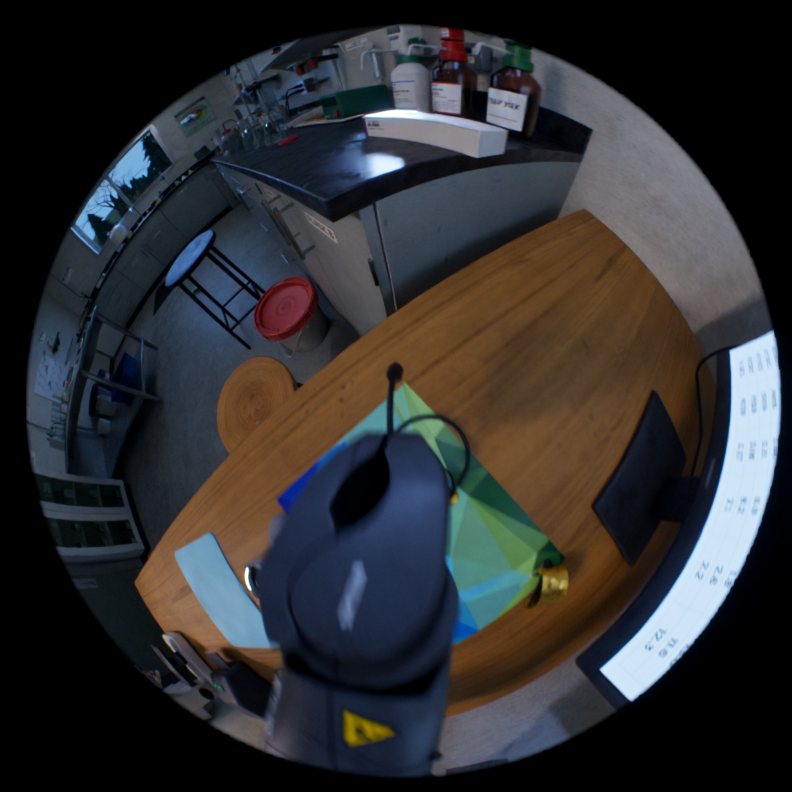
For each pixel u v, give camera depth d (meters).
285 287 0.942
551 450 0.229
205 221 1.556
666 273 0.233
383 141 0.181
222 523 0.239
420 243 0.273
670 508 0.143
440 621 0.051
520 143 0.175
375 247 0.237
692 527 0.071
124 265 0.941
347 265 0.351
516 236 0.400
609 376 0.239
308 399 0.265
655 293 0.260
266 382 0.601
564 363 0.249
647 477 0.191
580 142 0.159
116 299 1.101
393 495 0.088
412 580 0.056
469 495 0.228
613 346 0.247
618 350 0.245
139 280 1.300
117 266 0.841
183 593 0.208
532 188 0.266
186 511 0.246
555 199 0.330
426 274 0.346
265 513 0.240
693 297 0.186
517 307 0.270
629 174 0.136
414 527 0.074
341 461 0.111
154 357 1.311
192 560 0.224
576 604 0.174
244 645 0.182
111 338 1.311
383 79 0.160
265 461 0.254
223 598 0.208
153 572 0.216
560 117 0.127
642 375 0.233
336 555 0.065
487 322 0.268
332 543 0.069
